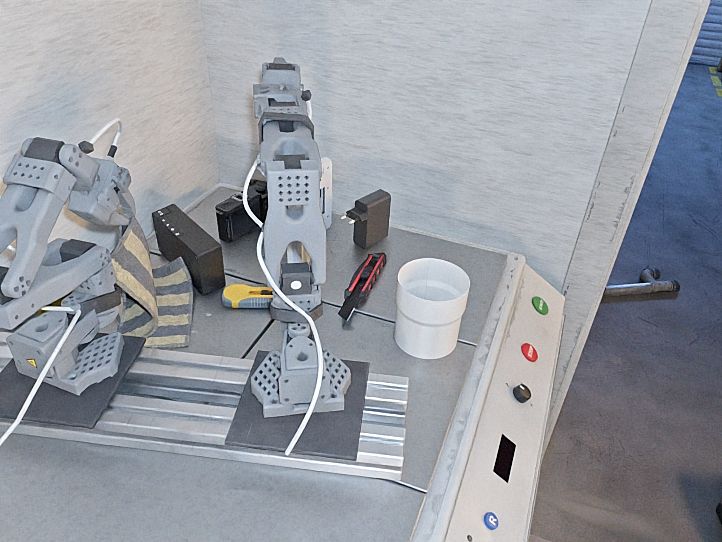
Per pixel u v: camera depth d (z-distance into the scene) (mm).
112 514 574
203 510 582
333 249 967
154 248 947
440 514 602
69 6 791
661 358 2211
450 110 984
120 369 667
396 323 779
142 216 1043
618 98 878
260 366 657
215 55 1094
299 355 603
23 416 608
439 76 960
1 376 651
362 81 1014
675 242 2891
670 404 2025
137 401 638
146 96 976
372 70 997
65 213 875
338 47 997
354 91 1030
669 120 4255
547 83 904
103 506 581
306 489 606
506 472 700
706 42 5385
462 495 644
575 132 928
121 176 652
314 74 1041
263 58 1061
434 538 581
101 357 659
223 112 1158
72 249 632
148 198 1046
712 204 3231
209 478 611
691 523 1663
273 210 563
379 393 663
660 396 2053
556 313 973
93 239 943
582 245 1012
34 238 536
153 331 758
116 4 866
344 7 956
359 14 953
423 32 931
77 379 629
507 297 902
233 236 960
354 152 1097
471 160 1019
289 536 564
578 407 1996
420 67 963
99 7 838
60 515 571
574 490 1734
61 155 561
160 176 1063
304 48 1021
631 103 861
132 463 622
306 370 584
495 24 885
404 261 948
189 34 1039
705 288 2588
